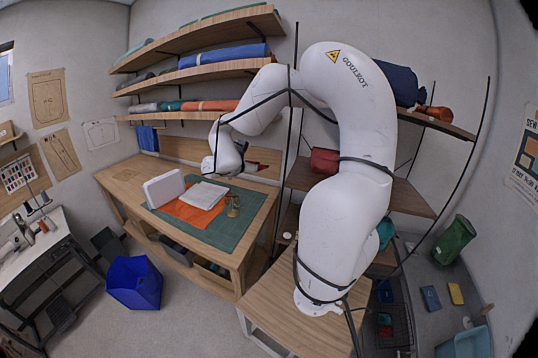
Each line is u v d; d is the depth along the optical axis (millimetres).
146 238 1219
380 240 568
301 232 194
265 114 293
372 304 723
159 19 736
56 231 496
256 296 375
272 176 964
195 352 605
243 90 800
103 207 1118
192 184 950
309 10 490
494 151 265
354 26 456
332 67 141
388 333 503
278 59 661
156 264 1184
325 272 160
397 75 337
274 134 848
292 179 576
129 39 903
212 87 856
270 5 375
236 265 491
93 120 899
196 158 1153
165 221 647
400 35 383
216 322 826
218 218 698
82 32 499
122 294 647
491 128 273
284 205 1029
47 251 367
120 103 1102
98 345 386
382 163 158
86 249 918
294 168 665
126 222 1345
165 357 521
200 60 578
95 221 1034
